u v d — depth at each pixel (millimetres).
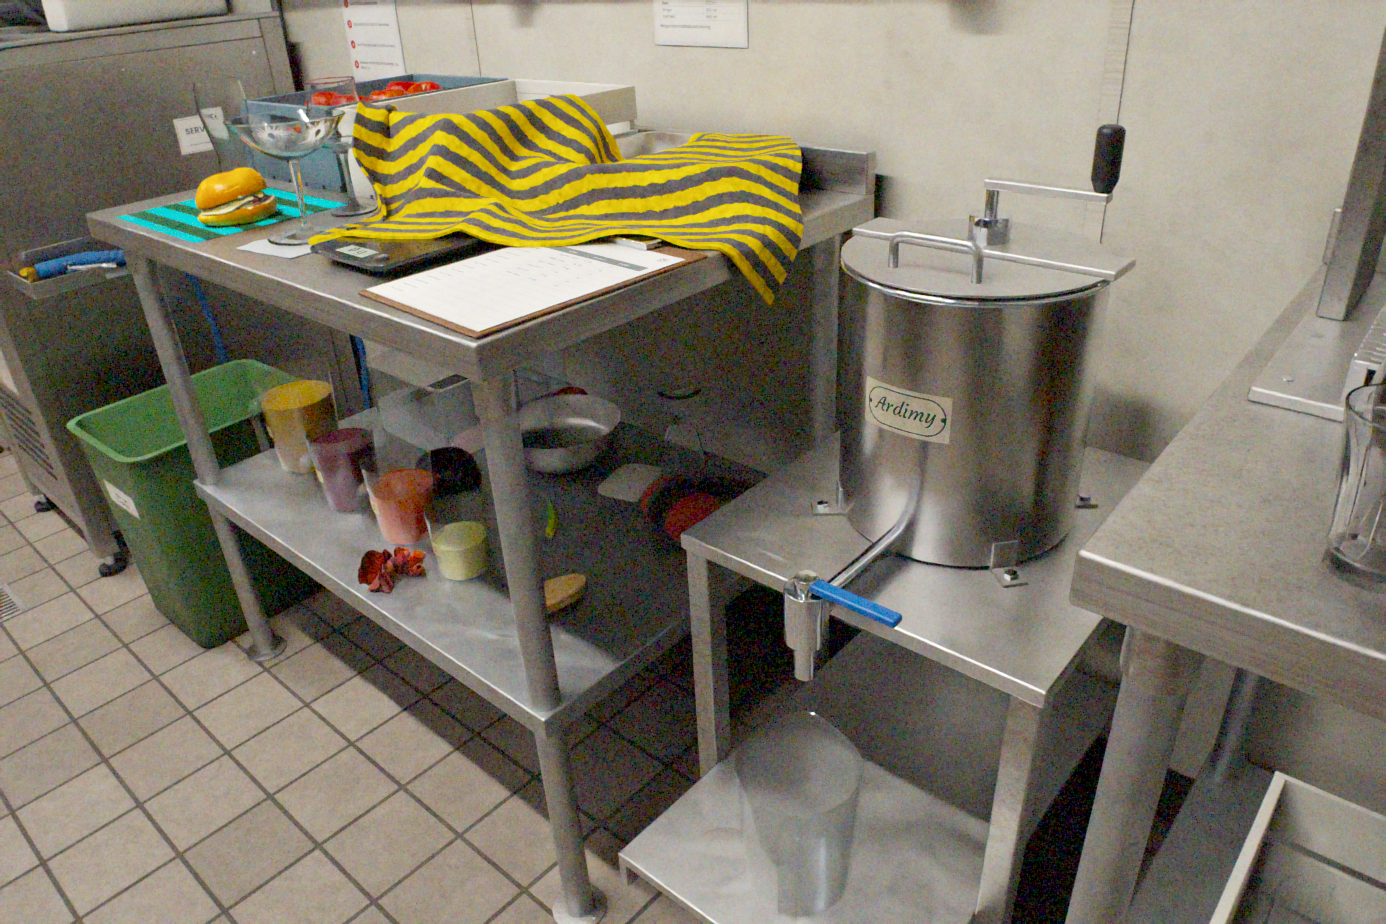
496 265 1096
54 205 1904
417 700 1786
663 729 1692
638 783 1584
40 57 1813
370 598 1397
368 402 2418
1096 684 1343
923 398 939
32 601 2123
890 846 1121
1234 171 1059
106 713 1785
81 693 1838
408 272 1108
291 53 2273
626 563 1447
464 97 1595
